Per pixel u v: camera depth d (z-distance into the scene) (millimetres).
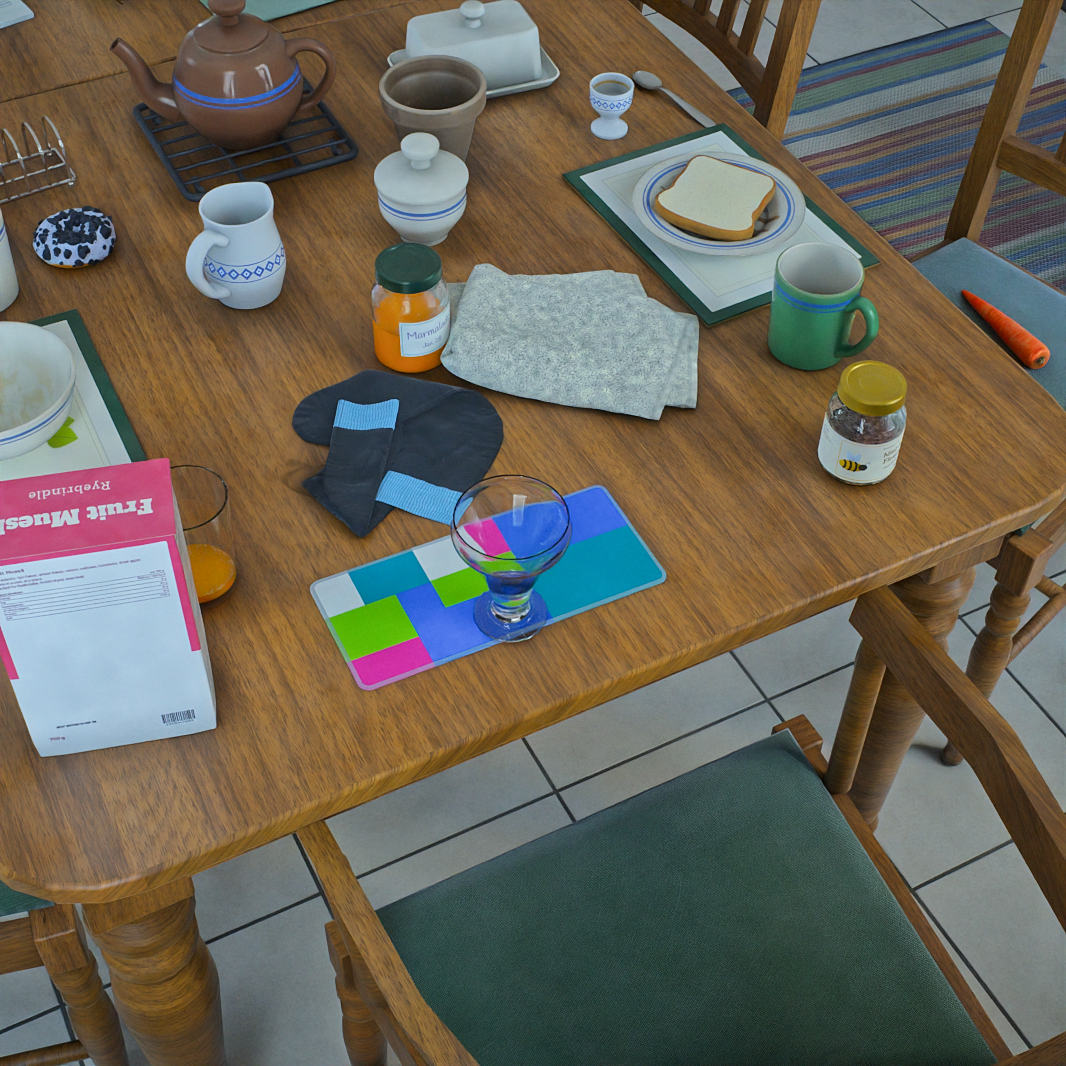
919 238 2925
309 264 1649
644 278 1641
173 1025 1447
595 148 1798
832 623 2316
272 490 1430
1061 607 2116
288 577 1360
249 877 2021
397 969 1192
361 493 1408
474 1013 1404
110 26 1960
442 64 1744
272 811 1203
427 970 1433
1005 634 1929
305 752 1239
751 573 1371
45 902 1494
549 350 1507
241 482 1436
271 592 1349
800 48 2126
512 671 1296
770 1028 1394
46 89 1865
